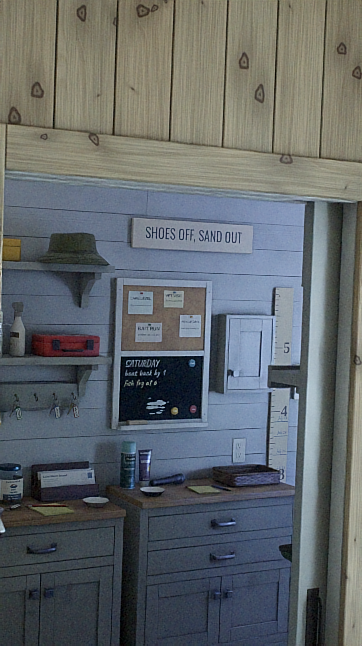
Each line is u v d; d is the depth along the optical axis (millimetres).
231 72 2308
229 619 4408
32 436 4285
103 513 4053
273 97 2366
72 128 2128
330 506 2574
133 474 4415
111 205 4404
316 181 2414
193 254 4614
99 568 4080
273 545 4500
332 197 2442
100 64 2151
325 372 2554
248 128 2338
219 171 2284
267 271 4814
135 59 2190
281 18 2365
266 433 4862
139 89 2198
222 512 4361
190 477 4671
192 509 4287
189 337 4609
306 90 2410
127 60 2181
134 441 4521
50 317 4295
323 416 2558
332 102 2449
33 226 4237
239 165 2308
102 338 4418
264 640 4504
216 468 4634
